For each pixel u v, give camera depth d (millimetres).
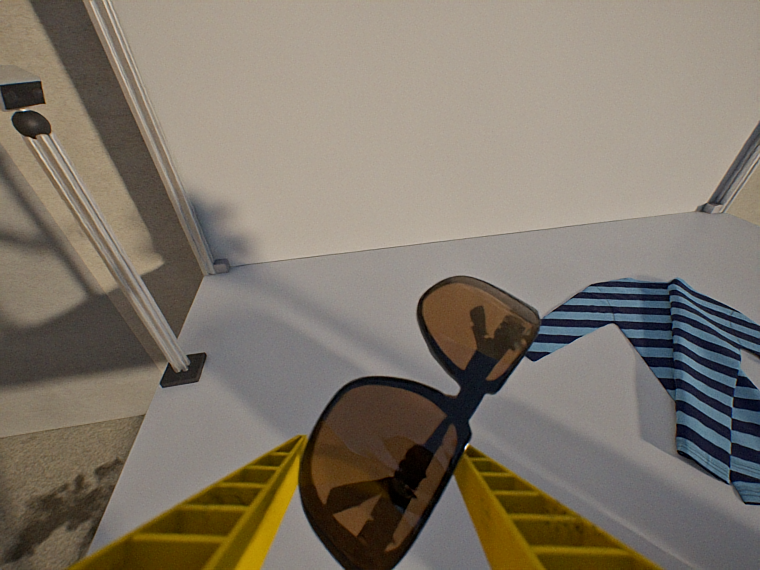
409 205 823
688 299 667
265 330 643
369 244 870
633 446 445
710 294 697
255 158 689
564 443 450
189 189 701
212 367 572
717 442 439
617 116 784
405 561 352
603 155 841
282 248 829
